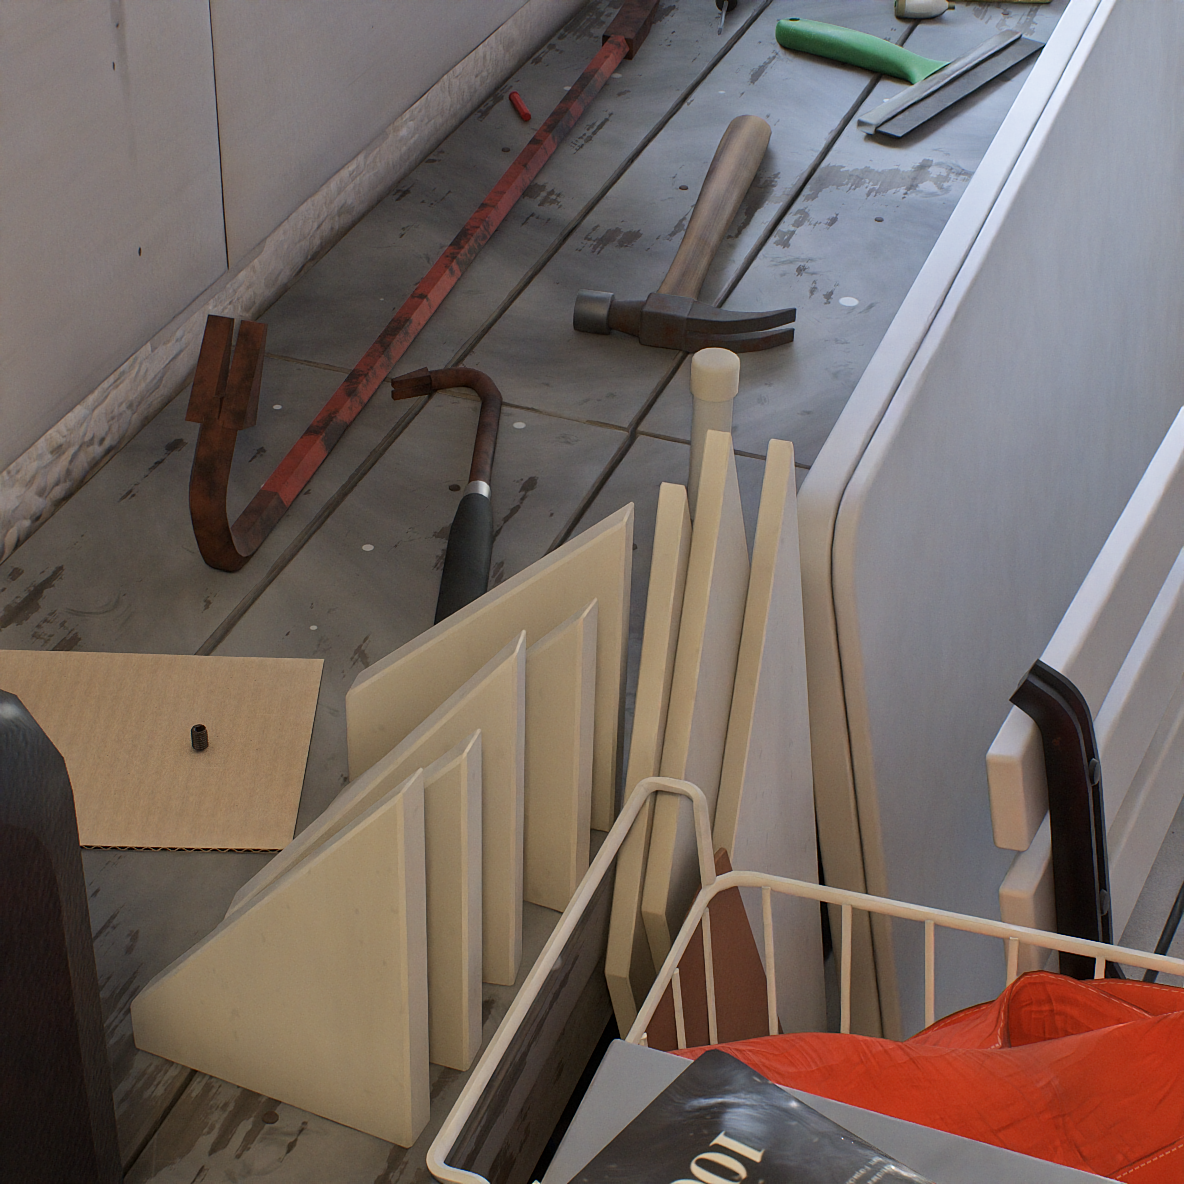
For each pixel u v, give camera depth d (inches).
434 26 66.11
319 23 58.88
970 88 71.38
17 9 45.70
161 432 53.78
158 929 40.07
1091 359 74.86
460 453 53.36
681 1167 26.62
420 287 58.57
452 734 36.19
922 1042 39.30
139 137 51.42
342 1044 35.38
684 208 64.46
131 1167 35.77
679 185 65.70
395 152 65.55
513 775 36.47
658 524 40.12
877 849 53.27
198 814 42.39
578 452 53.53
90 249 50.46
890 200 65.25
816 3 77.91
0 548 49.74
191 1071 37.55
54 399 50.42
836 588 49.78
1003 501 63.38
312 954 34.55
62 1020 26.16
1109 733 51.89
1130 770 53.65
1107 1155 36.98
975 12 77.61
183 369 56.18
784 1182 26.20
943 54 74.43
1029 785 46.51
